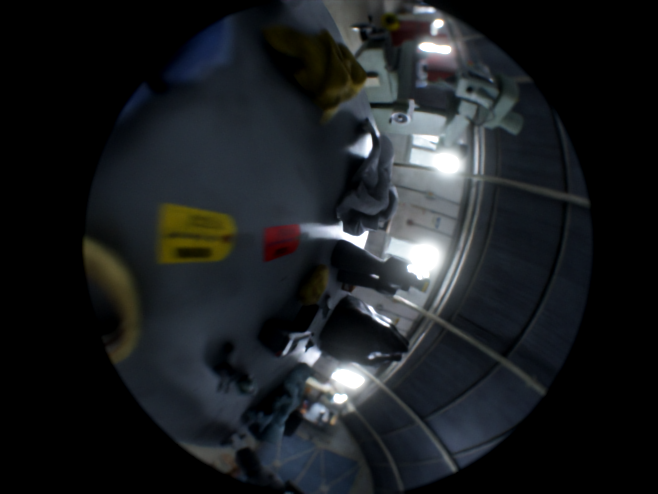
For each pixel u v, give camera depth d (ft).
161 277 0.198
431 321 6.433
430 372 5.494
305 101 0.435
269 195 0.513
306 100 0.436
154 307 0.170
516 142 2.390
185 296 0.275
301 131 0.511
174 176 0.182
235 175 0.351
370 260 1.252
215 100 0.170
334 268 1.530
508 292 3.330
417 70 1.486
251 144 0.350
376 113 3.429
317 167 0.723
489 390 2.205
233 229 0.411
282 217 0.625
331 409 12.558
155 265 0.180
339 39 0.290
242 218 0.435
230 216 0.387
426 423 3.784
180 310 0.255
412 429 4.201
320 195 0.851
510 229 3.497
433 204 6.974
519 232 3.111
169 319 0.213
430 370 5.556
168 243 0.212
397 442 4.186
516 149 2.515
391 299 8.427
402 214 7.849
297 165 0.586
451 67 3.532
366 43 1.137
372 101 3.012
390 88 2.272
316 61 0.254
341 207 1.122
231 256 0.431
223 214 0.360
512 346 2.353
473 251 4.967
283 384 1.053
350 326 1.912
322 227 1.009
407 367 6.729
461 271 5.373
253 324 0.607
